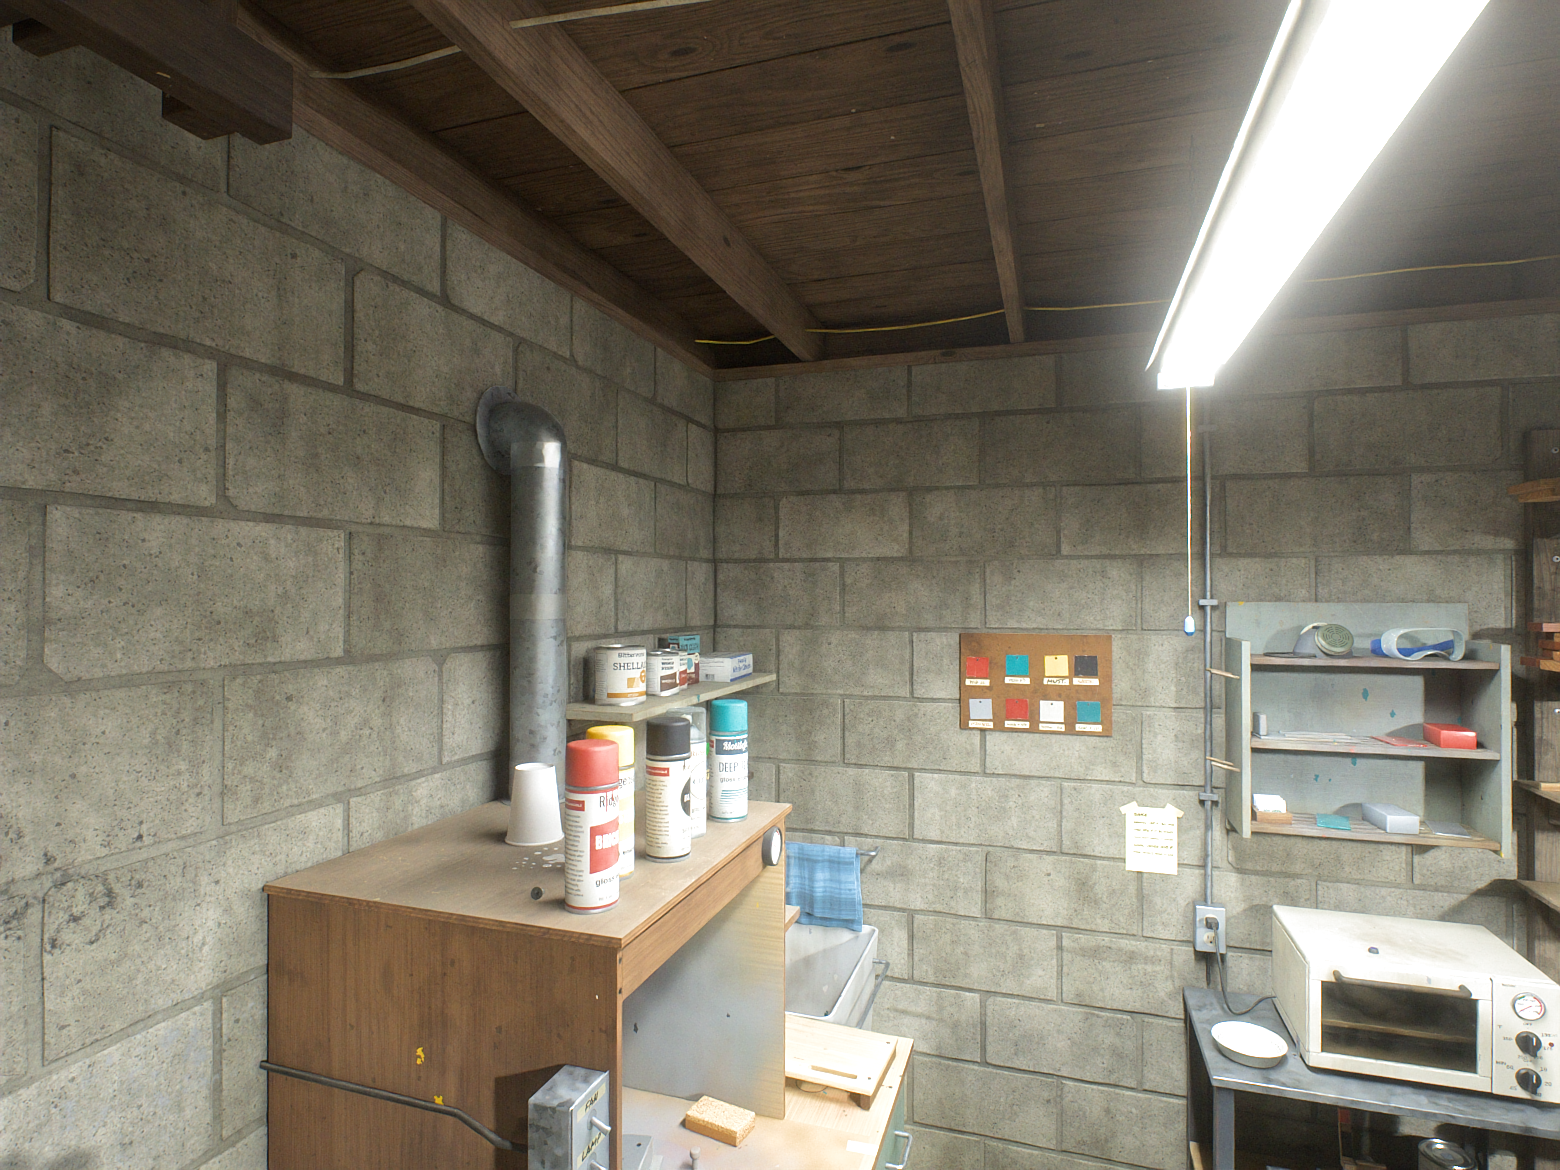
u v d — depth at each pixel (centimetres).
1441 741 186.1
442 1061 102.1
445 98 141.6
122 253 95.1
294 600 116.8
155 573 98.6
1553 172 165.0
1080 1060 225.3
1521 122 147.6
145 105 97.4
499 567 160.1
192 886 102.7
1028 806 230.3
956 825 236.4
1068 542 227.9
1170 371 153.0
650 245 202.0
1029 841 230.1
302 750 118.0
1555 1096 162.3
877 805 243.6
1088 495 226.4
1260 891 212.2
